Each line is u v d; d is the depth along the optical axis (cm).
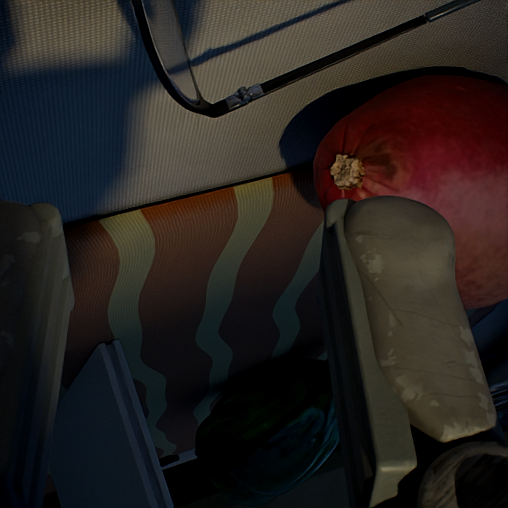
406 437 8.7
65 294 11.0
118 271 42.4
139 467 51.5
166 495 51.4
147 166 33.4
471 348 9.5
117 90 27.6
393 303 9.7
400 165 28.9
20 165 30.0
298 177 38.9
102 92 27.4
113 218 36.1
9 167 29.9
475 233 30.5
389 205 10.6
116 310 48.3
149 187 35.3
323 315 11.1
